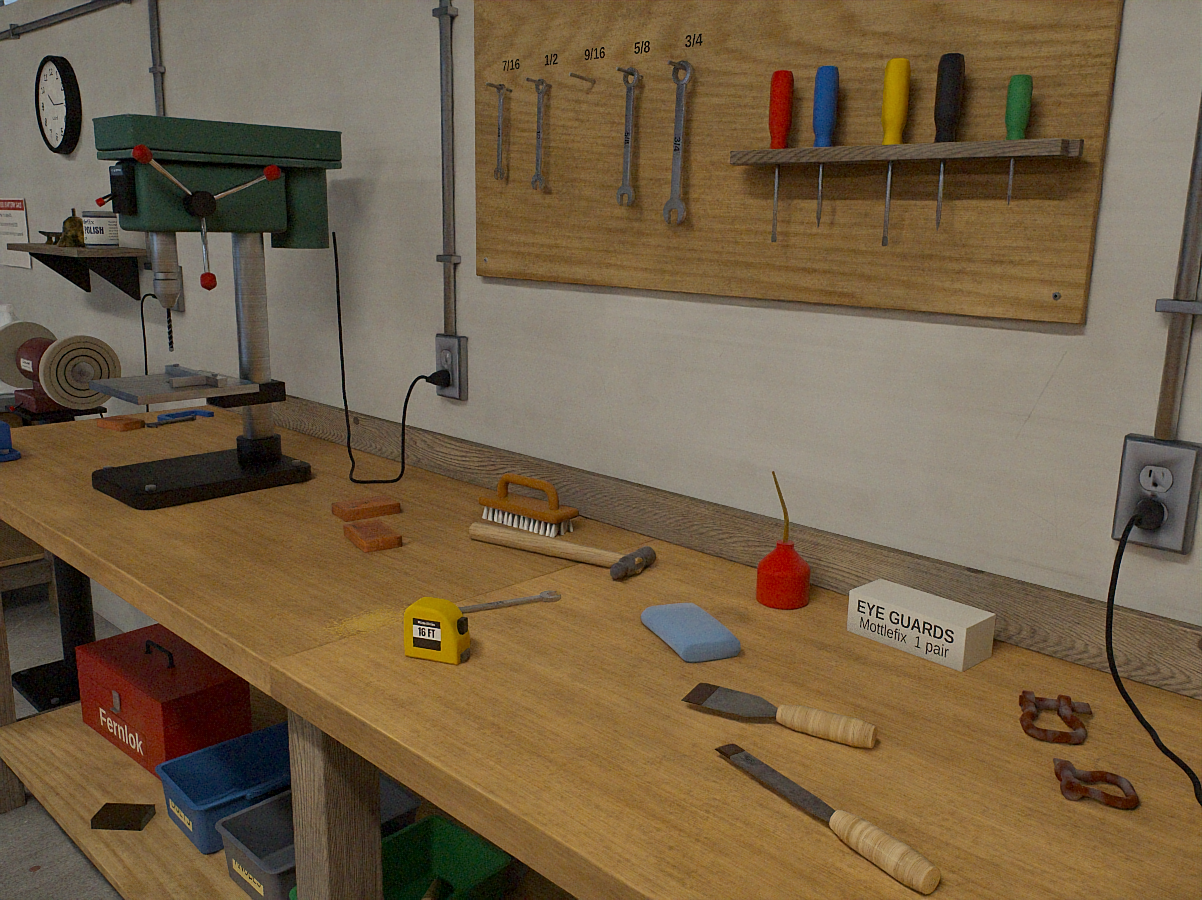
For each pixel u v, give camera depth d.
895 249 1.301
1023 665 1.209
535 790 0.925
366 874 1.286
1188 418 1.113
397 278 2.091
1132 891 0.800
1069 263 1.156
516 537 1.584
